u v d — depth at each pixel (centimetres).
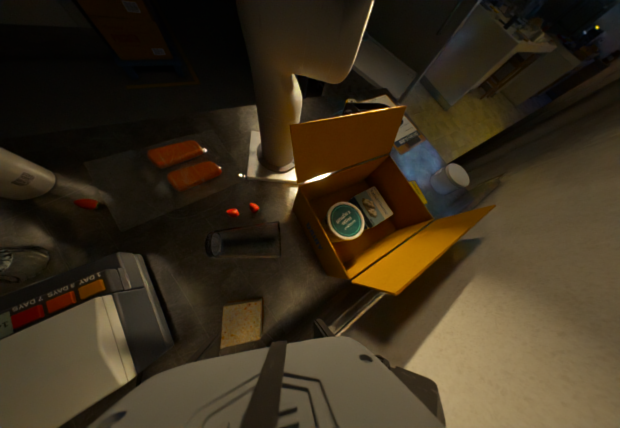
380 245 39.6
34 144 31.8
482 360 13.0
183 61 159.0
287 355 6.3
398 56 156.2
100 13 106.1
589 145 45.5
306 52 20.0
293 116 29.5
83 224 29.8
